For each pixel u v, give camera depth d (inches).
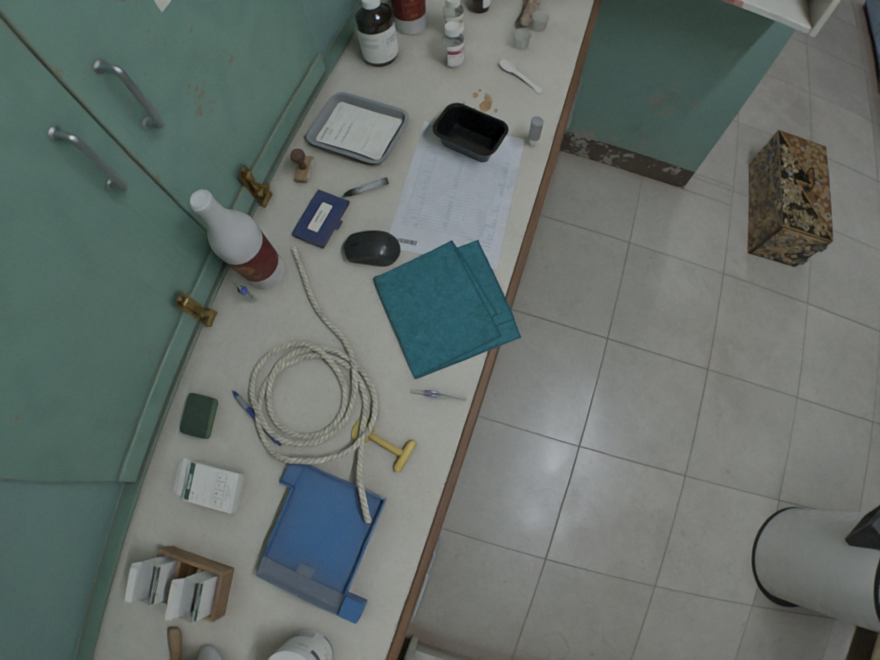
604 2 50.98
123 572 30.25
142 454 31.46
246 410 33.43
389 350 34.91
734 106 58.24
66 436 24.09
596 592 61.66
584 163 79.72
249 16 28.82
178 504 31.79
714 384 69.46
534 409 68.78
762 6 36.52
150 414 31.49
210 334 35.27
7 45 14.39
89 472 26.57
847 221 77.24
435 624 60.69
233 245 29.28
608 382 69.73
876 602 37.35
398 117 40.12
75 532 27.61
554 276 74.19
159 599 27.17
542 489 65.73
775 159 69.82
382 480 32.45
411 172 38.84
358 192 37.99
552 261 74.85
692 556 62.67
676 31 51.16
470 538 63.98
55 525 25.60
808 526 53.98
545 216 77.01
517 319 72.38
